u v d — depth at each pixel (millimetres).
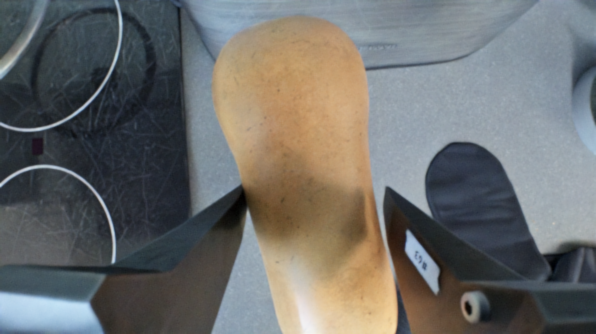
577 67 291
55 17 296
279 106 97
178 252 80
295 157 101
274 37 97
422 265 87
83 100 290
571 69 291
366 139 113
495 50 293
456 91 291
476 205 281
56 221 282
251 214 118
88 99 290
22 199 284
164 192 283
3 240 282
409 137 289
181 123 287
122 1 296
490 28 224
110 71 291
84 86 291
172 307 75
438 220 281
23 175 286
